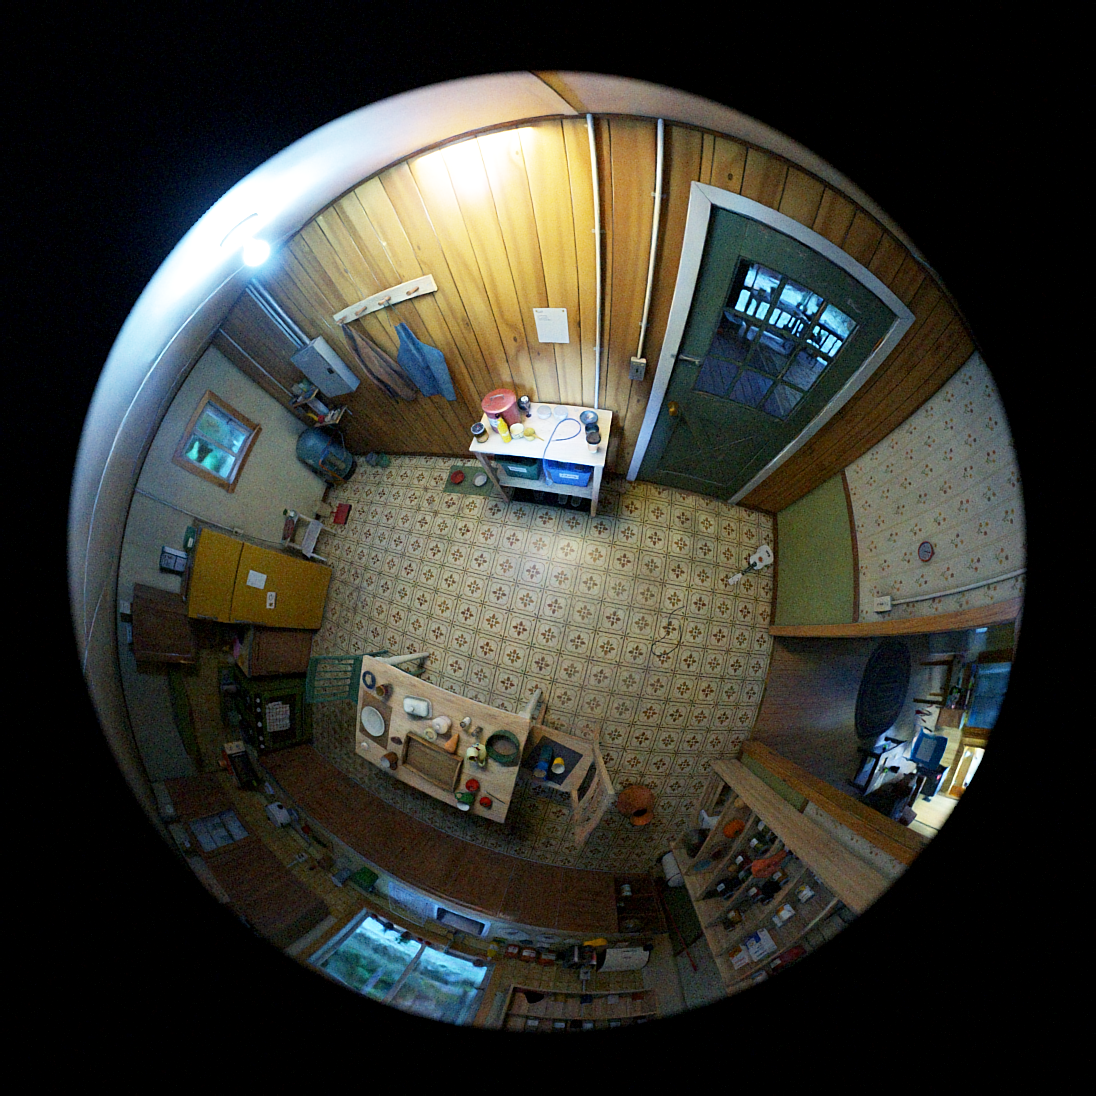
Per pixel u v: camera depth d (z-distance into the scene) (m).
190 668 0.813
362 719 1.237
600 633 1.954
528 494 2.281
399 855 1.048
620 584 2.022
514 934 0.549
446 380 1.340
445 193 0.311
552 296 0.812
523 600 2.081
